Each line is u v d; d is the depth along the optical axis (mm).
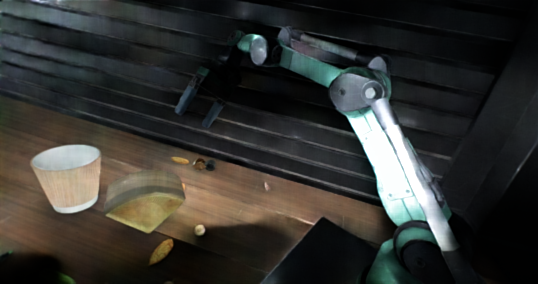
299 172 844
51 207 481
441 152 709
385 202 286
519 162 574
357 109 274
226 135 865
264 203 608
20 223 437
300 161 828
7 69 1016
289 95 757
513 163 590
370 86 245
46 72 961
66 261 390
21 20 909
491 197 631
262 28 704
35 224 441
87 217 475
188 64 807
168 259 425
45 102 1012
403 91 676
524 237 622
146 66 841
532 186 576
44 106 1039
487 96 604
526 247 630
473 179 677
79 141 716
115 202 416
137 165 659
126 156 688
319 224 558
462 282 205
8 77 1018
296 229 545
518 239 628
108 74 885
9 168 560
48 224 445
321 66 363
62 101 1002
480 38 584
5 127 713
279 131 810
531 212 597
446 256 212
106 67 892
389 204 283
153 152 733
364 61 345
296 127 791
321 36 665
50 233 430
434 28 597
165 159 710
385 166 284
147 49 824
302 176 836
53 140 698
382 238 569
